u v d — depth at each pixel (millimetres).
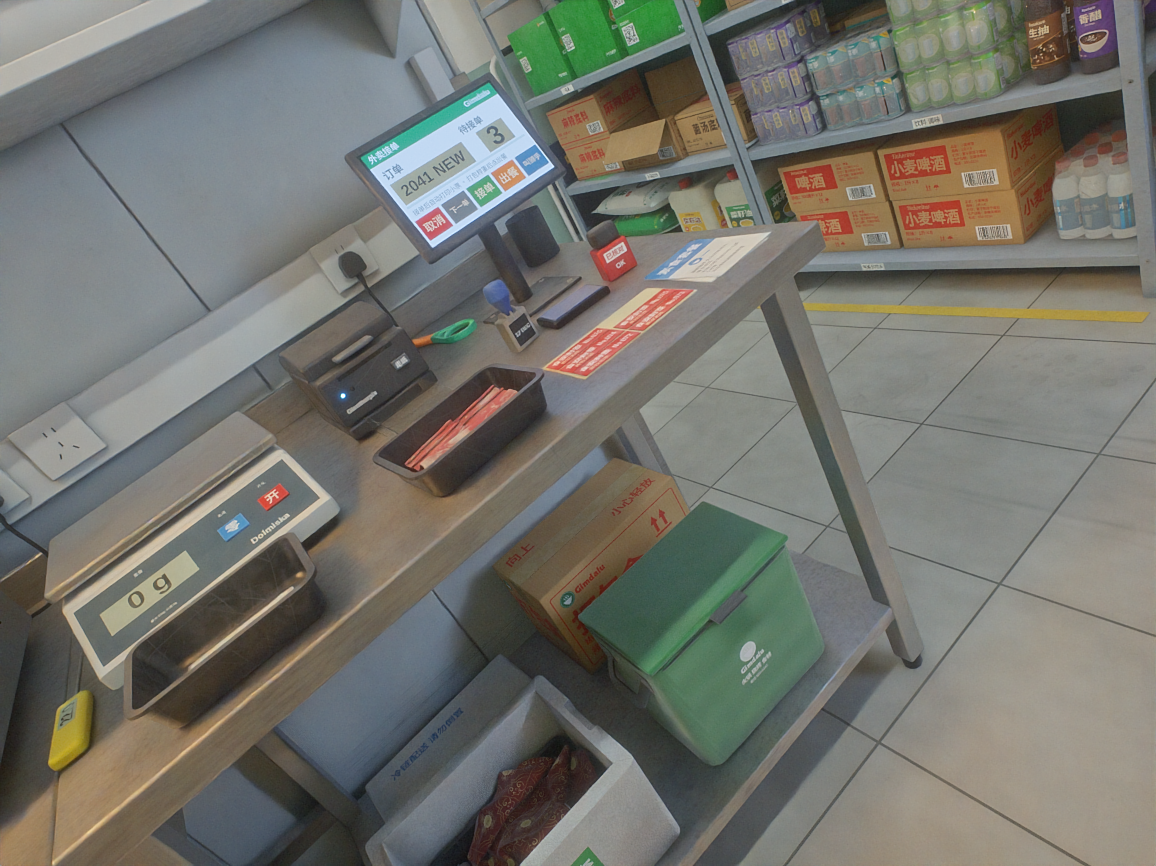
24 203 1032
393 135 1030
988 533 1482
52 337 1076
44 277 1059
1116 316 1827
